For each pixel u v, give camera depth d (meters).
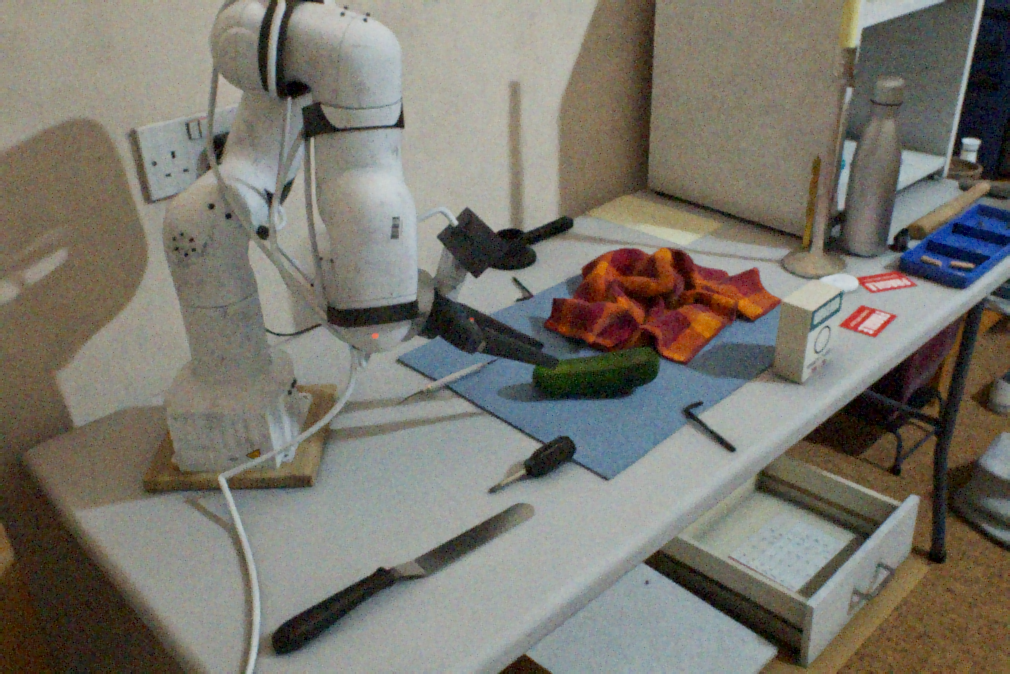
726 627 1.710
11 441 1.091
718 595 1.785
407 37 1.275
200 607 0.851
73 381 1.118
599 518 0.937
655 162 1.646
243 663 0.794
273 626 0.829
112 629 1.279
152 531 0.942
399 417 1.101
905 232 1.418
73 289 1.079
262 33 0.793
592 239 1.517
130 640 1.306
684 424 1.070
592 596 0.880
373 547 0.912
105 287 1.105
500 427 1.077
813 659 1.674
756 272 1.319
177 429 0.971
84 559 1.211
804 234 1.440
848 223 1.415
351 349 0.956
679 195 1.633
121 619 1.283
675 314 1.207
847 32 1.229
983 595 1.808
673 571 1.853
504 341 1.000
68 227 1.051
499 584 0.864
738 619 1.767
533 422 1.077
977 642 1.711
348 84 0.798
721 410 1.091
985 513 1.959
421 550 0.906
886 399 1.843
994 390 2.310
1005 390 2.287
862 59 1.704
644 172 1.740
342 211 0.822
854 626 1.744
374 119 0.819
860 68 1.713
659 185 1.658
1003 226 1.500
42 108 0.989
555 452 0.991
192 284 0.931
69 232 1.054
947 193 1.634
